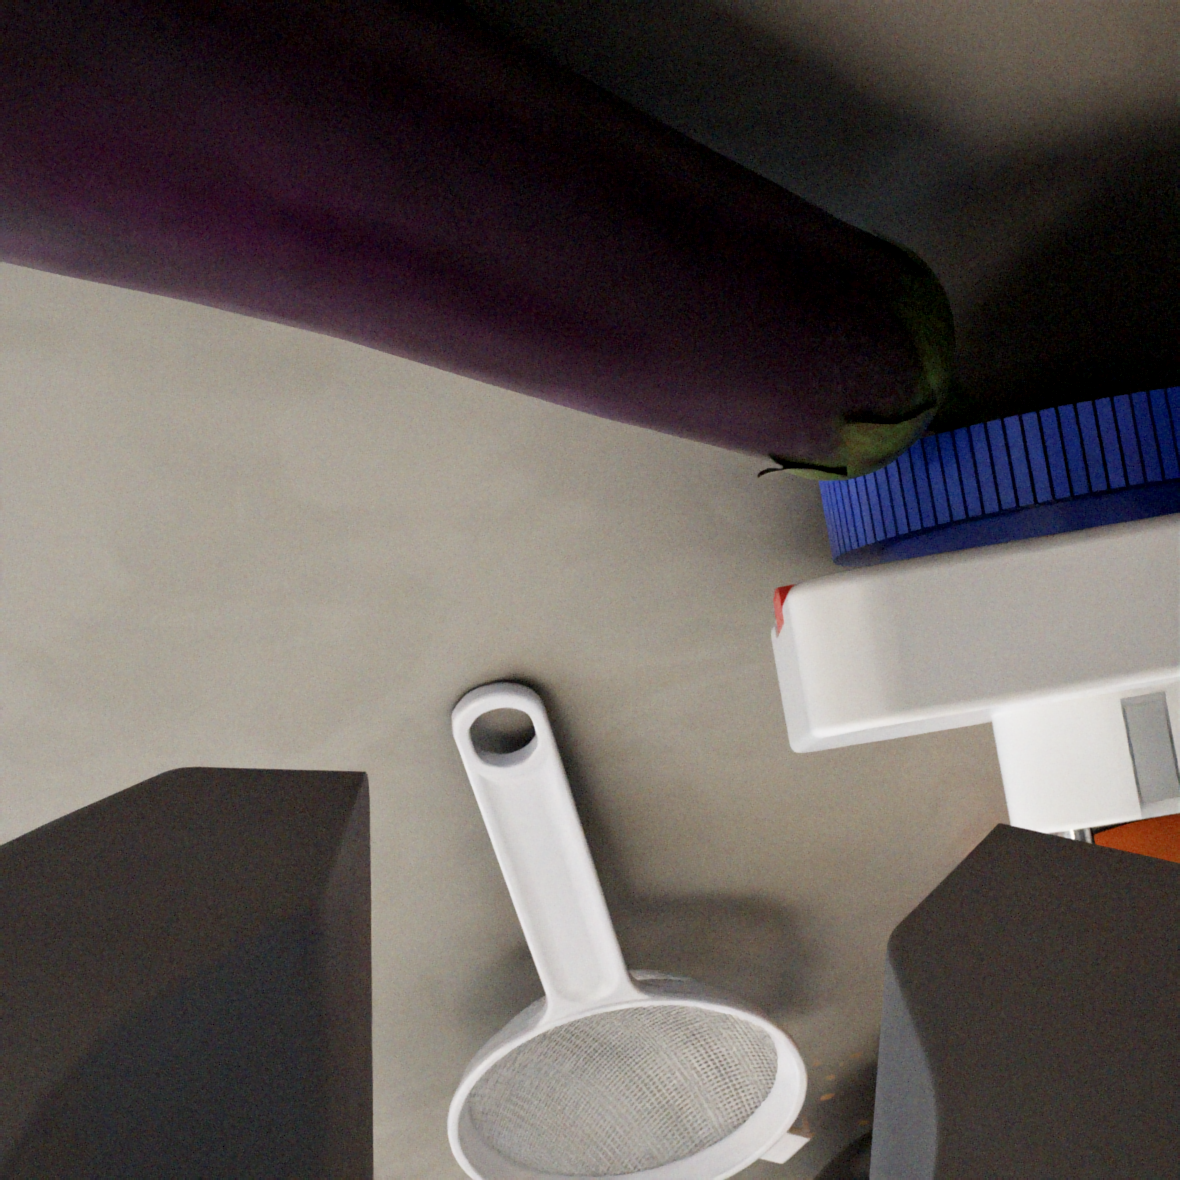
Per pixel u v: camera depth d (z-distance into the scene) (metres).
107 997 0.132
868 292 0.346
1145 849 0.526
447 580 0.426
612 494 0.416
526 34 0.336
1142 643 0.347
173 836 0.156
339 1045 0.158
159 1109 0.135
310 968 0.147
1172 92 0.366
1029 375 0.411
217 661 0.432
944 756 0.498
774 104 0.354
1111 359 0.411
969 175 0.372
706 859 0.513
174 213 0.289
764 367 0.338
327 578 0.420
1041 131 0.368
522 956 0.531
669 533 0.427
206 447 0.389
